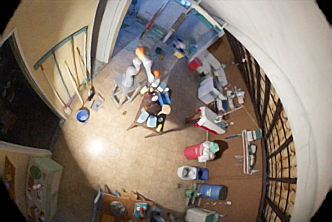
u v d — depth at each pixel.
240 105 3.055
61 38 0.551
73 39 0.765
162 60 4.085
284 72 0.407
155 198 1.905
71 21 0.524
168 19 4.509
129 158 2.049
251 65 1.962
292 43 0.149
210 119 2.794
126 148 2.106
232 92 3.477
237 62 3.864
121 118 2.313
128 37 3.510
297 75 0.230
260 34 0.452
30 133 0.764
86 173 1.374
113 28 1.668
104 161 1.713
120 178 1.739
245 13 0.400
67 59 0.876
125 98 2.560
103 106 2.147
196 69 5.459
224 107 3.387
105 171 1.631
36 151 0.565
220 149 2.996
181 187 2.396
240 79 3.445
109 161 1.774
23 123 0.651
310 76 0.115
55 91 0.892
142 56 1.221
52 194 0.479
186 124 3.439
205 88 4.215
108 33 1.741
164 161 2.486
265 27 0.299
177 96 3.717
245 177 1.792
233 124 3.011
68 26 0.535
